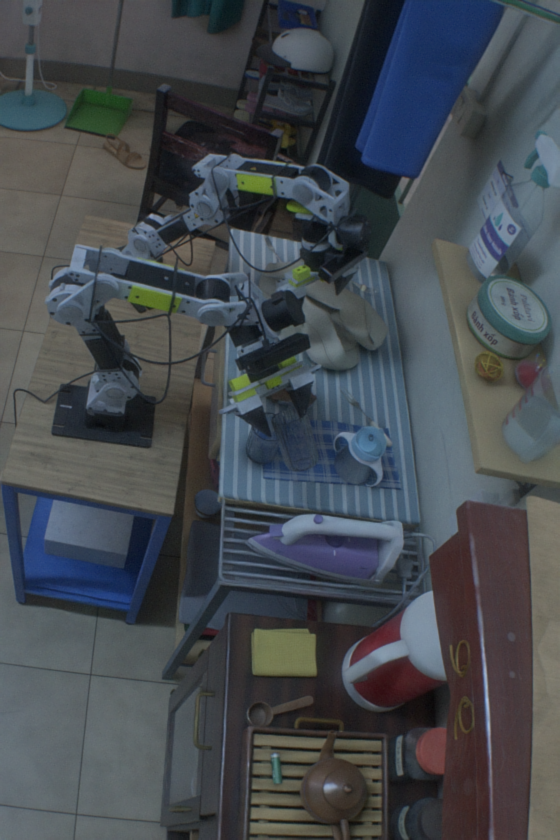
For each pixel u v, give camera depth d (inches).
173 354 63.03
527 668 20.86
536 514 23.57
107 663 79.52
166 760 71.04
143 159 120.93
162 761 75.58
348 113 48.93
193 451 84.56
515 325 38.88
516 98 45.78
